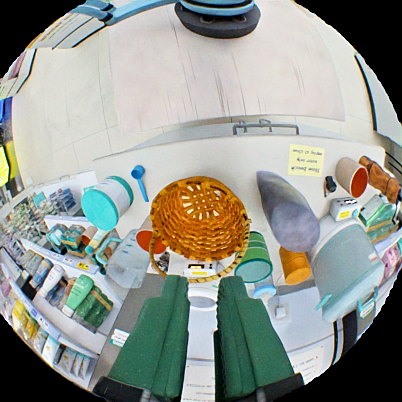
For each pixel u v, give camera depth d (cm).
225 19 14.4
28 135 142.9
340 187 31.3
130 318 40.6
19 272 61.1
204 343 38.2
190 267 42.1
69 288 41.9
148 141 68.8
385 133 48.1
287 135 30.4
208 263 42.5
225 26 15.4
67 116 124.9
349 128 84.4
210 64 23.3
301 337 28.6
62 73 99.6
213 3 9.3
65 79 103.8
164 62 24.1
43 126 133.4
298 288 47.3
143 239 42.5
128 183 41.7
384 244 20.6
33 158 159.4
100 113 120.9
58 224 77.7
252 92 24.7
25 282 46.7
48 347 13.1
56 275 43.1
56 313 43.8
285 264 37.2
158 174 39.2
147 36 20.9
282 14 11.4
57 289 48.8
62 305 34.9
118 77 26.4
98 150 138.0
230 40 19.8
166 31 20.1
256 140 31.9
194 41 21.0
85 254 70.1
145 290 51.5
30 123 133.2
